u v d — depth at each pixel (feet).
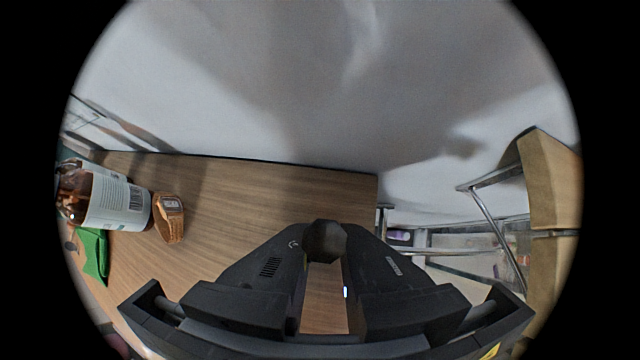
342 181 0.547
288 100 0.276
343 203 0.526
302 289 0.228
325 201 0.532
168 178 0.610
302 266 0.237
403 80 0.191
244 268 0.206
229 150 0.549
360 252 0.252
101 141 0.592
